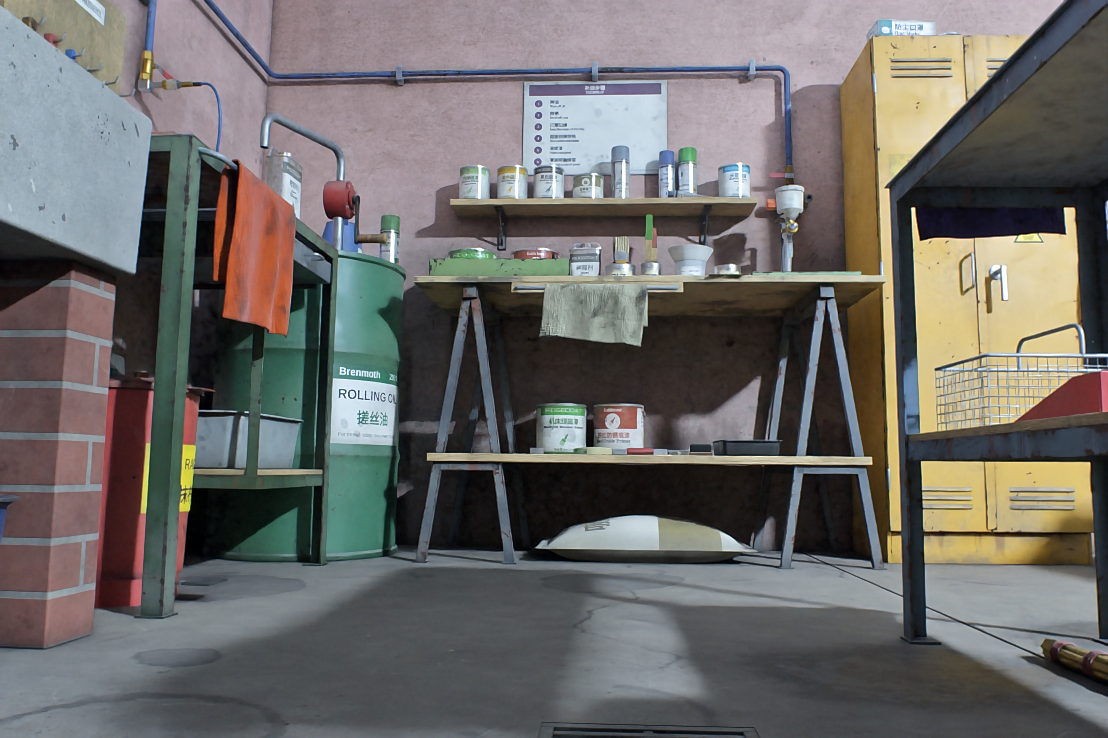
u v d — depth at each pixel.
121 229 1.312
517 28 3.093
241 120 2.904
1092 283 1.388
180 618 1.451
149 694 0.969
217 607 1.571
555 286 2.346
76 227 1.200
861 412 2.728
